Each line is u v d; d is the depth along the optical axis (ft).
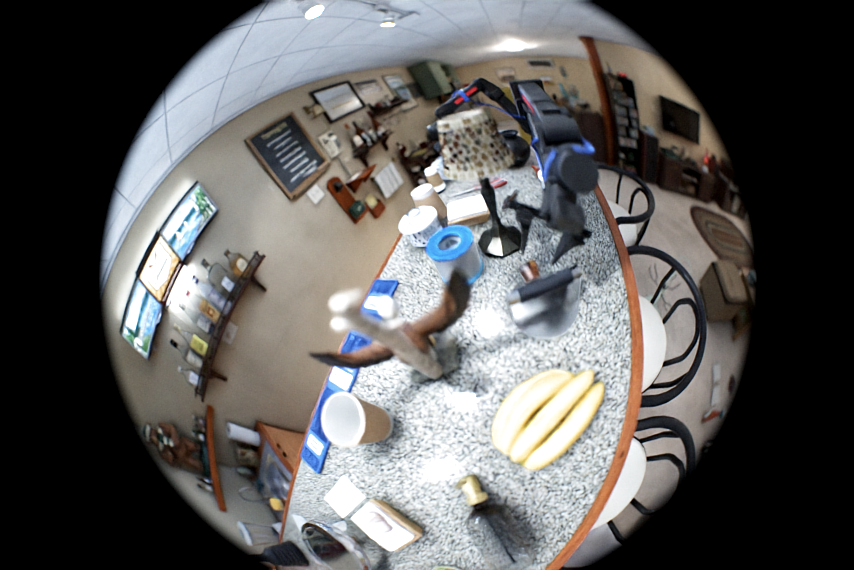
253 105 1.930
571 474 0.511
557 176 0.754
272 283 3.486
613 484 0.288
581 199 1.562
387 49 3.126
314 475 0.963
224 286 2.289
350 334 1.723
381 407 1.231
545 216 0.964
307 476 0.960
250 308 3.032
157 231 0.859
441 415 1.064
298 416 3.705
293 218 3.789
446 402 1.106
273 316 3.503
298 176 3.663
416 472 0.863
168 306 1.260
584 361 0.886
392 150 6.337
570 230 0.764
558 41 2.550
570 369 0.905
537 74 8.676
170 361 1.127
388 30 1.816
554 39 2.427
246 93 1.325
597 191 1.509
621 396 0.635
